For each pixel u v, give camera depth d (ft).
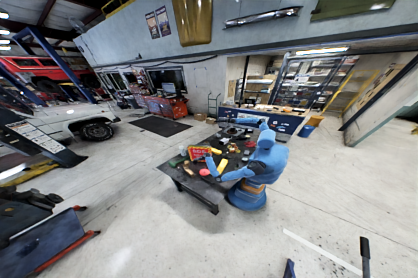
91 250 4.480
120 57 17.721
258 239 4.569
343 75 12.932
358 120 10.078
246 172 2.930
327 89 15.363
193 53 11.181
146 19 11.527
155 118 16.823
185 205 5.832
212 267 3.972
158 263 4.106
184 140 11.250
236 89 13.299
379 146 9.282
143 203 6.005
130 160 8.995
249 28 7.985
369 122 8.345
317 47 6.955
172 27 10.694
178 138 11.627
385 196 5.829
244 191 4.894
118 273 3.938
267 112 9.090
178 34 10.596
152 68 15.541
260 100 13.696
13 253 4.090
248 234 4.719
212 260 4.118
